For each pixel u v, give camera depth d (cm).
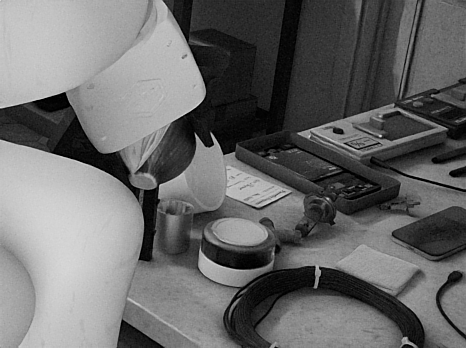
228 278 110.2
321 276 111.9
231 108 348.0
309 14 350.0
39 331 62.9
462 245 124.9
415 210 133.9
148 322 104.7
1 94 56.3
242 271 109.8
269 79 368.0
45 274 61.3
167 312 104.6
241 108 351.8
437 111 161.6
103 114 81.3
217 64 86.9
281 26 359.2
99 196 62.6
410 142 149.1
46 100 367.1
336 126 150.2
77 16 57.7
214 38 348.7
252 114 357.3
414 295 114.0
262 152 142.0
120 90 80.3
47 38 56.3
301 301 109.8
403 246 124.2
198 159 127.5
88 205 62.0
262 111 364.7
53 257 61.1
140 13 64.6
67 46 57.5
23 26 55.2
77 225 61.3
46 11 56.0
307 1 349.4
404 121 157.0
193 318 104.2
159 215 114.2
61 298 61.8
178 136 90.2
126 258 63.9
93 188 62.8
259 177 137.1
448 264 121.6
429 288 115.9
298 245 121.1
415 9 334.7
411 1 334.9
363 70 345.5
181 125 90.8
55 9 56.4
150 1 77.2
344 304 110.4
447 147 155.3
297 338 103.3
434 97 166.8
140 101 82.2
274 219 126.4
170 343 103.1
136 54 78.8
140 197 110.7
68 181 62.8
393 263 118.4
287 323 105.6
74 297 62.0
